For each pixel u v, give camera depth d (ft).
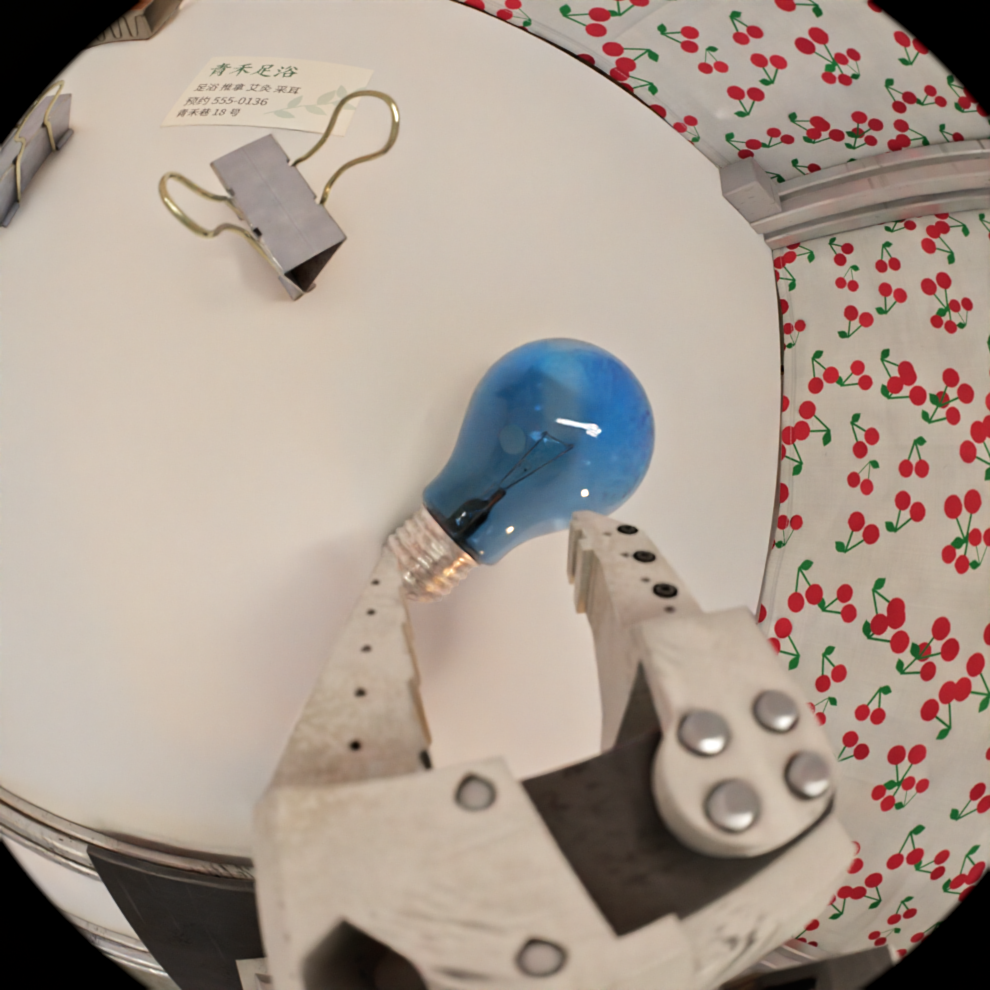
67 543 0.281
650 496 0.676
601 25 0.490
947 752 0.372
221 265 0.358
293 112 0.360
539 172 0.557
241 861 0.353
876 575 0.658
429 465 0.495
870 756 0.541
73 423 0.282
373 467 0.463
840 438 0.786
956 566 0.491
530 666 0.573
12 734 0.185
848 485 0.763
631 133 0.669
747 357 0.840
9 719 0.189
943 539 0.536
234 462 0.387
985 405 0.443
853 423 0.755
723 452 0.784
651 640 0.172
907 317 0.627
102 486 0.307
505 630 0.552
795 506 0.887
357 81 0.394
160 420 0.341
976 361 0.460
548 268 0.568
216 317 0.364
